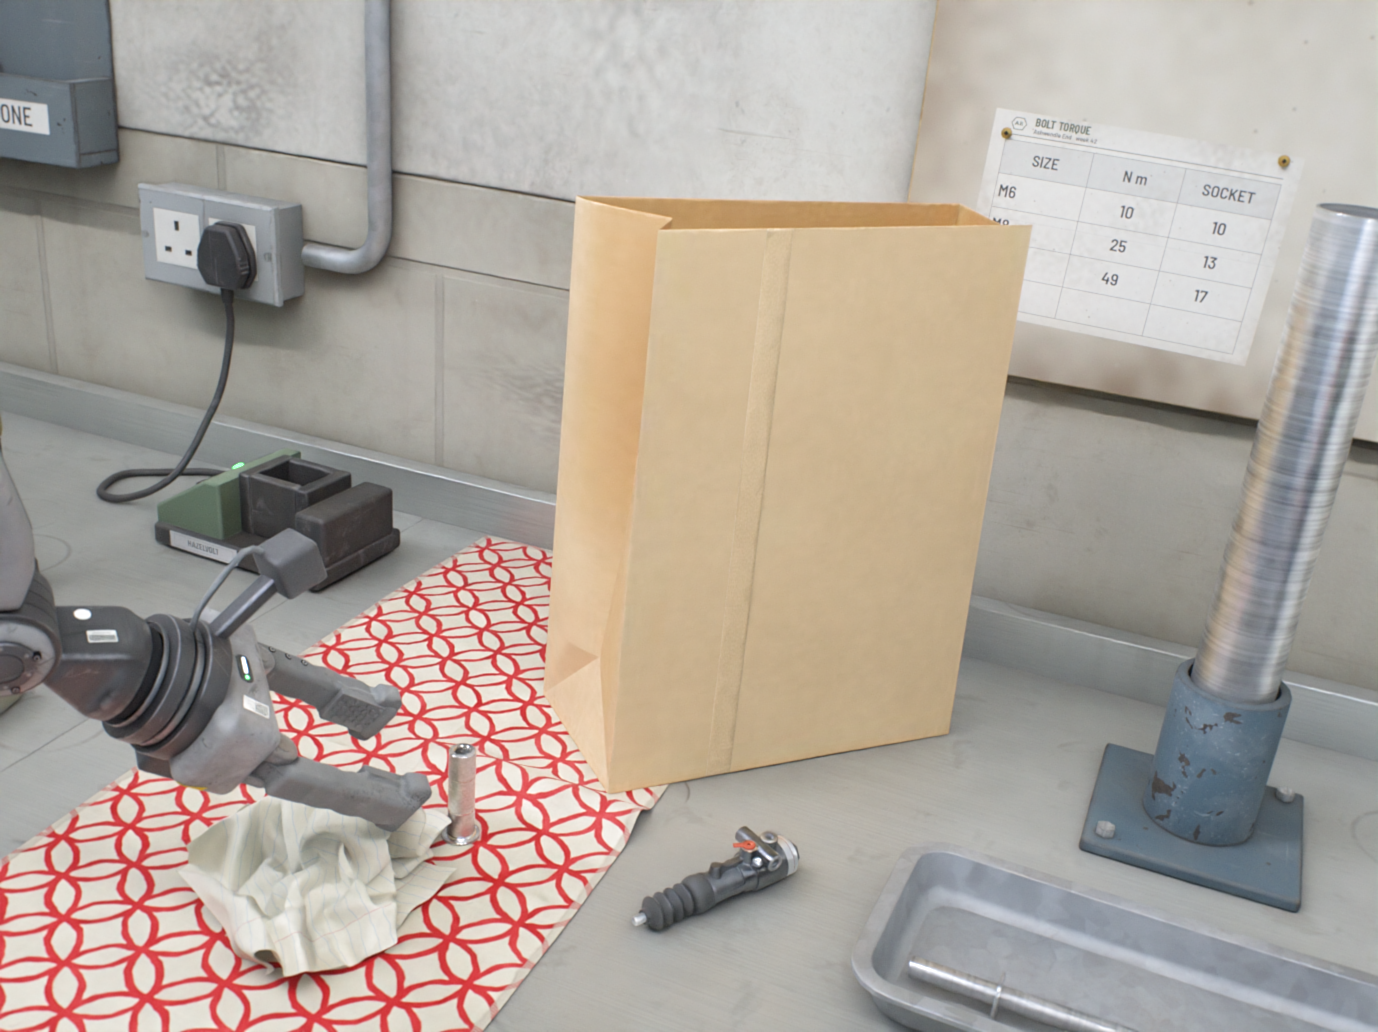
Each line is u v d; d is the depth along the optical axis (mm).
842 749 947
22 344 1410
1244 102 886
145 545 1162
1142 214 934
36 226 1347
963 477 898
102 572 1111
